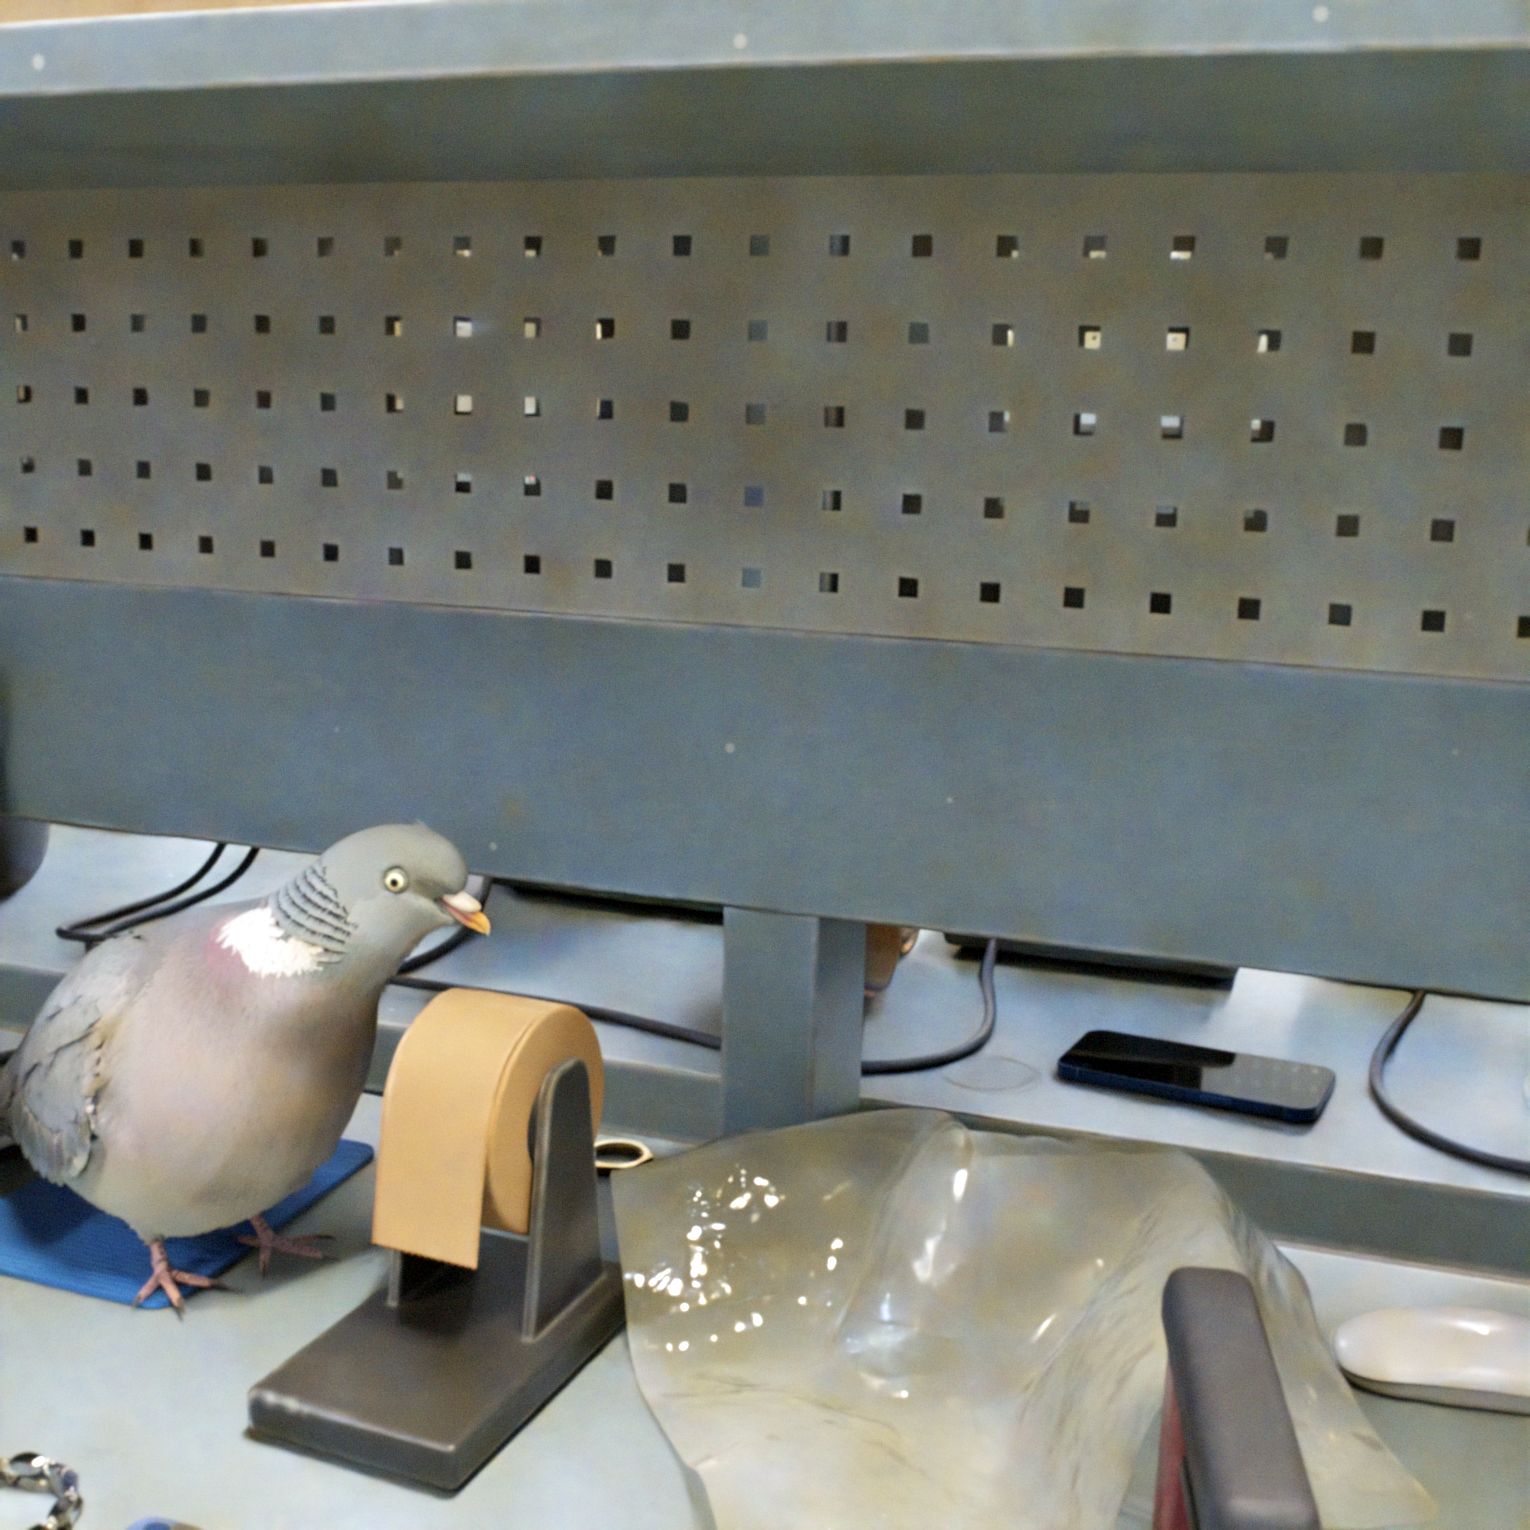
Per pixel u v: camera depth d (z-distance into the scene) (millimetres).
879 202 806
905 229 804
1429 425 748
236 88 590
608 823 906
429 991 1150
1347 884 793
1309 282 753
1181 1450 543
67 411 968
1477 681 760
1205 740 802
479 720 919
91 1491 625
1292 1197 929
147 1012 706
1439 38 470
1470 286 733
